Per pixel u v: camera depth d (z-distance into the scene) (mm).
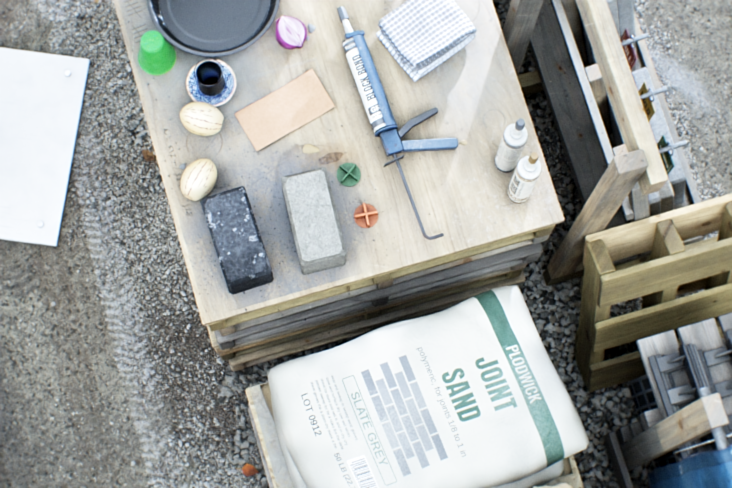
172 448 4091
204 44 3527
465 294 4069
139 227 4221
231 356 3966
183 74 3512
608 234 3650
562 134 4170
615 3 3652
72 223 4219
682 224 3705
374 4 3558
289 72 3518
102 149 4268
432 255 3431
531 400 3346
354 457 3301
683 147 4301
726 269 3723
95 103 4294
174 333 4159
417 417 3331
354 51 3478
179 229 3433
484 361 3352
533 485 3443
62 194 4220
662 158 3290
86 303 4171
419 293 3922
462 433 3320
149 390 4123
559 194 4268
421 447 3308
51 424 4097
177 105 3496
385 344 3376
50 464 4074
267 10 3548
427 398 3338
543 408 3344
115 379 4127
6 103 4273
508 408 3334
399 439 3311
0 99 4276
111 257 4201
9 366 4129
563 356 4170
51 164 4238
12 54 4305
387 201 3456
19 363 4131
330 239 3332
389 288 3686
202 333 4162
